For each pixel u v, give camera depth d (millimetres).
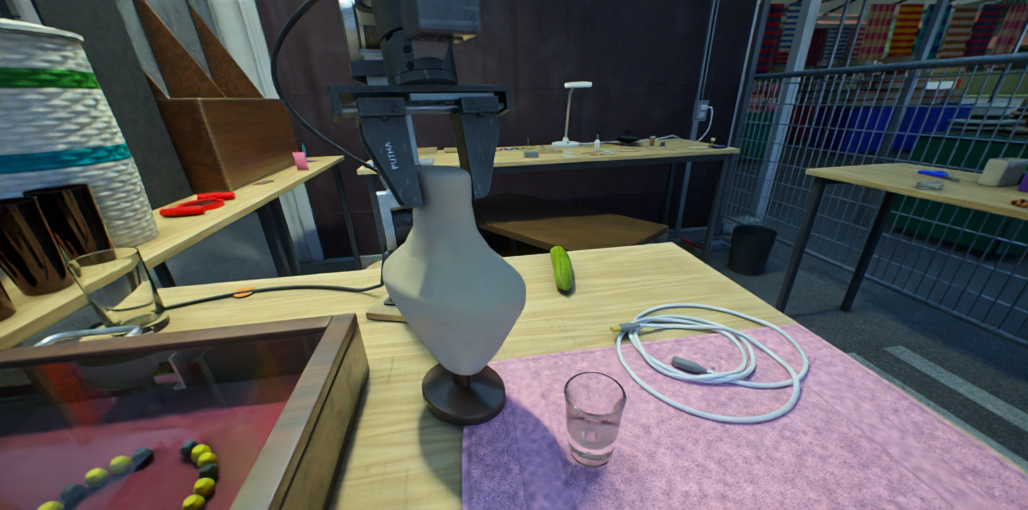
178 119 1236
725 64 2578
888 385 423
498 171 1869
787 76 2295
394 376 468
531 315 589
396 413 412
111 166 790
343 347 389
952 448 348
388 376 468
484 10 2224
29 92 672
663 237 1933
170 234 926
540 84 2442
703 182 2929
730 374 433
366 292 676
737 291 640
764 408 398
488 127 325
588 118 2578
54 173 716
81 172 745
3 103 653
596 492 319
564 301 626
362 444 376
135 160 1101
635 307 602
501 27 2275
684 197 2791
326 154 2410
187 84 1481
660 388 429
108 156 786
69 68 720
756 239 2201
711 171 2900
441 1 227
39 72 679
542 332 545
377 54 521
